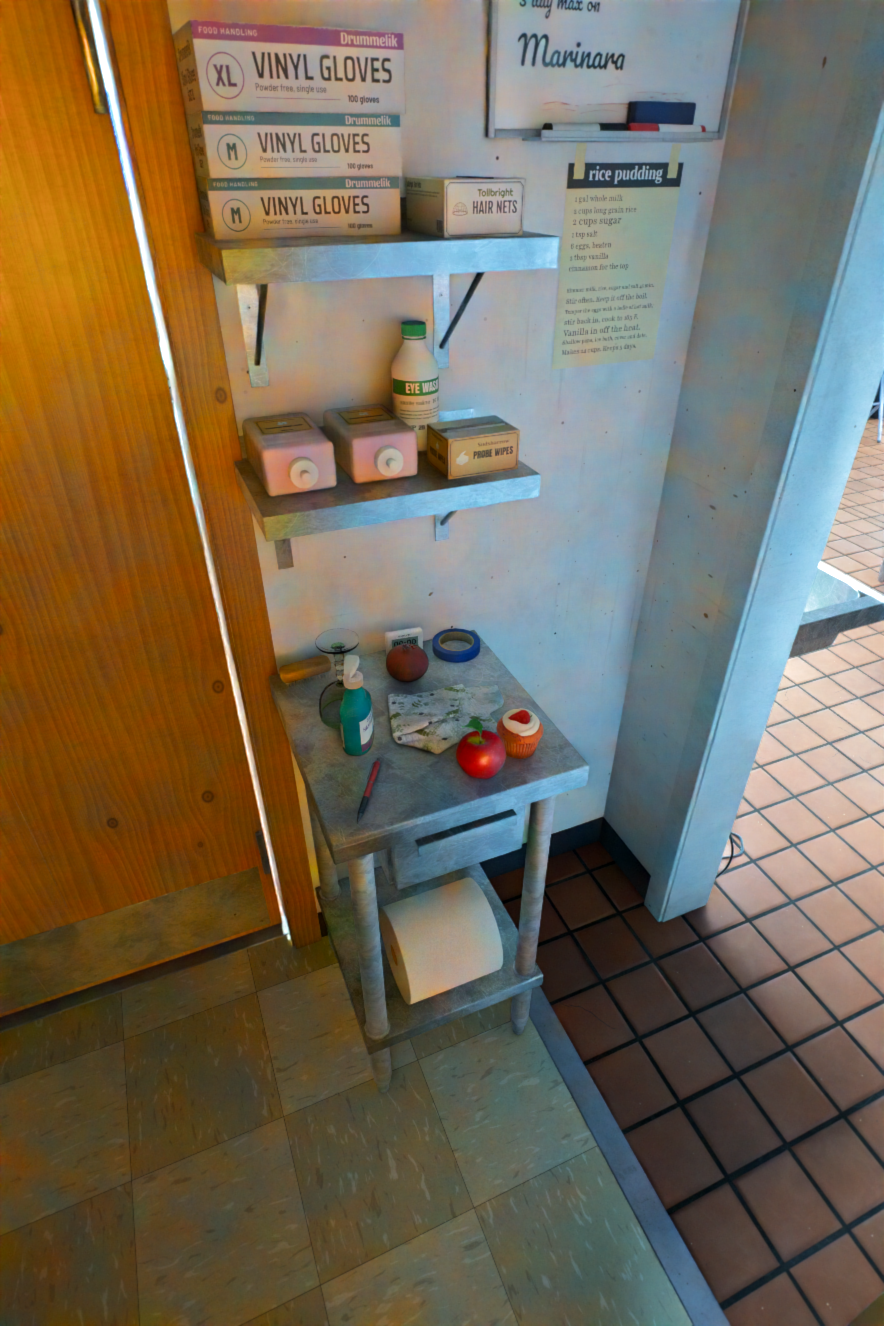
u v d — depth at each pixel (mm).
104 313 1041
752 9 1086
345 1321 1264
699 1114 1538
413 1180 1438
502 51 991
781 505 1247
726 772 1644
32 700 1311
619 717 1883
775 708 2671
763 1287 1302
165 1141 1496
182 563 1283
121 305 1044
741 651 1424
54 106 905
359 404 1183
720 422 1332
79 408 1093
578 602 1608
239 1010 1726
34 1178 1442
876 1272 1321
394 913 1433
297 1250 1346
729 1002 1742
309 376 1129
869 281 1066
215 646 1396
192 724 1471
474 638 1441
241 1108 1548
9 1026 1691
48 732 1357
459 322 1174
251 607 1289
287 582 1304
